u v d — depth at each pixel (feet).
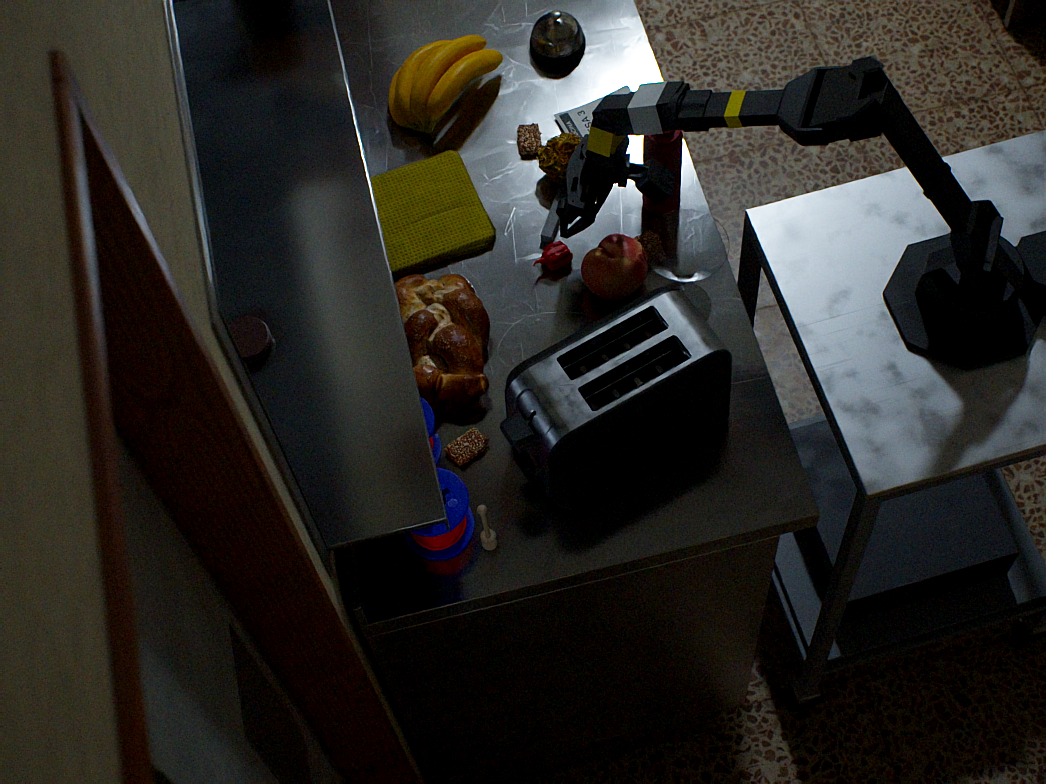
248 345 6.259
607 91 7.577
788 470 6.511
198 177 4.570
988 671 9.041
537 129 7.440
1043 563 8.653
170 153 4.205
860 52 11.396
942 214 6.167
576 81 7.619
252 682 5.079
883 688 9.026
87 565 2.277
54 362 2.366
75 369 2.494
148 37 4.311
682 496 6.480
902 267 6.803
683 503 6.464
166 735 3.681
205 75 7.069
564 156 7.188
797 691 8.744
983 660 9.075
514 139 7.463
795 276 6.846
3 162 2.341
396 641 6.509
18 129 2.490
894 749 8.847
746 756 8.875
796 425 9.104
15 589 1.901
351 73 7.726
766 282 10.454
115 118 3.446
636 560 6.365
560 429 6.020
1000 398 6.490
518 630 6.746
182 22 7.238
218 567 4.814
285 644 5.498
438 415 6.737
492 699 7.491
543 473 6.287
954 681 9.023
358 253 6.532
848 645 8.424
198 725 4.077
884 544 8.349
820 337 6.685
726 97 6.129
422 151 7.458
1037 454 6.457
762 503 6.443
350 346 6.307
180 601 4.225
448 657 6.831
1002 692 8.975
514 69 7.679
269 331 6.297
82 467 2.387
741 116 6.042
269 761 5.048
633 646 7.308
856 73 5.820
